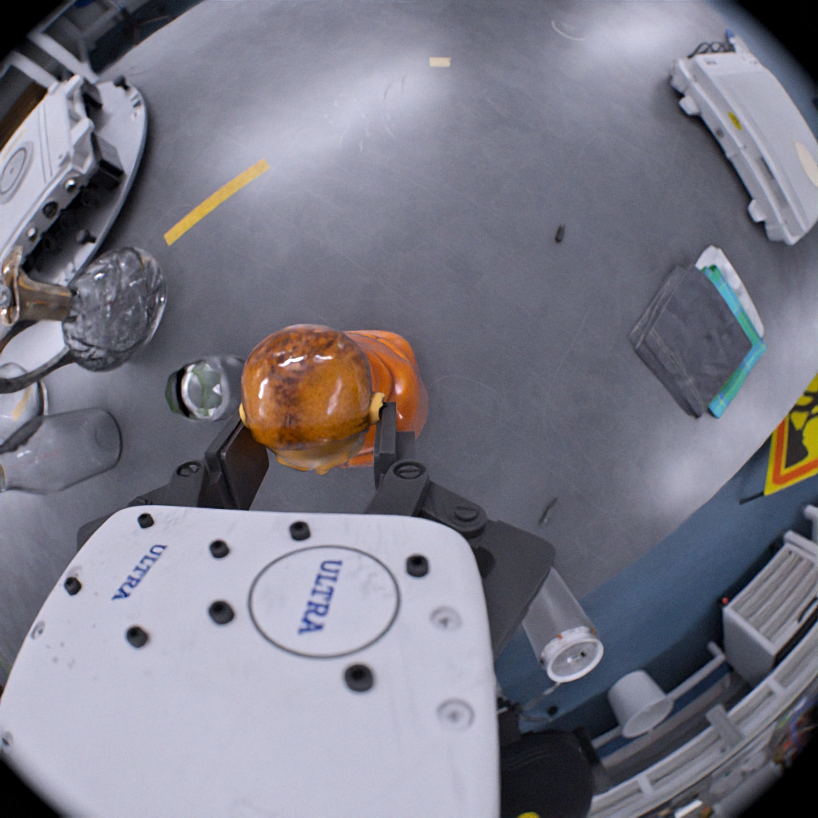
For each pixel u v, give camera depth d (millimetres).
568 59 345
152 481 426
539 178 375
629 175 370
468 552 76
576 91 354
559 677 286
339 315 399
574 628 293
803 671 620
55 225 348
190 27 332
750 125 267
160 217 383
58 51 607
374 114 367
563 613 319
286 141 371
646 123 356
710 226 374
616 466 418
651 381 404
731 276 368
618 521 427
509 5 330
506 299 395
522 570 84
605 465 418
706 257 374
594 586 440
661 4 300
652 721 1215
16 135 246
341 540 75
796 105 944
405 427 199
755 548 1347
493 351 403
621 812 680
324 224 386
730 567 1358
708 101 297
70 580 53
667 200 372
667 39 320
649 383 405
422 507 105
